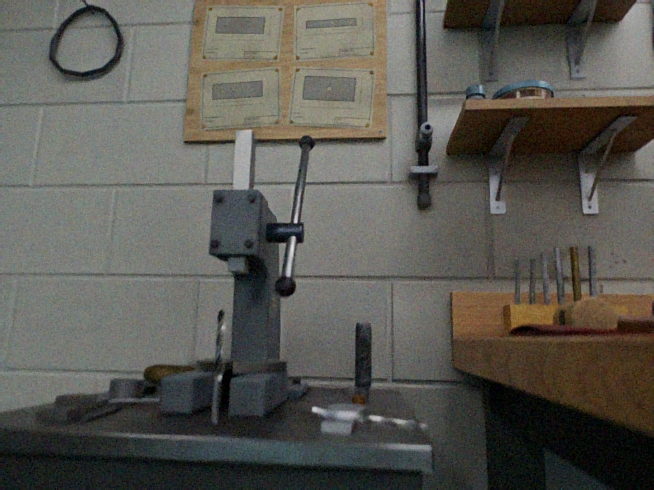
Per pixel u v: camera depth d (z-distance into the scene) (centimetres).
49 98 110.7
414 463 42.0
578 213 94.1
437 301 93.3
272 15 107.7
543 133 87.6
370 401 72.1
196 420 52.4
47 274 102.4
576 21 100.5
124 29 112.5
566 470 85.4
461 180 97.7
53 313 100.2
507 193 96.2
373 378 91.6
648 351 27.0
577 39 100.7
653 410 26.5
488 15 99.3
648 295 87.9
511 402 77.5
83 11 112.8
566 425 55.9
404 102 102.2
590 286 82.3
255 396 55.2
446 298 93.3
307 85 103.5
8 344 100.2
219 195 65.4
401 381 91.4
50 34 114.2
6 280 102.7
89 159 106.6
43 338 99.4
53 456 46.3
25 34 114.8
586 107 77.6
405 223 97.0
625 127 84.4
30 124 109.8
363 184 99.9
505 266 93.4
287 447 43.3
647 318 59.2
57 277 102.2
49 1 116.1
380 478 43.1
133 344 97.3
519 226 94.7
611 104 77.1
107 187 105.3
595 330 38.9
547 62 101.0
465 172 97.9
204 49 107.6
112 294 99.9
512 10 98.2
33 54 113.5
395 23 106.1
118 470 45.4
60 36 113.8
